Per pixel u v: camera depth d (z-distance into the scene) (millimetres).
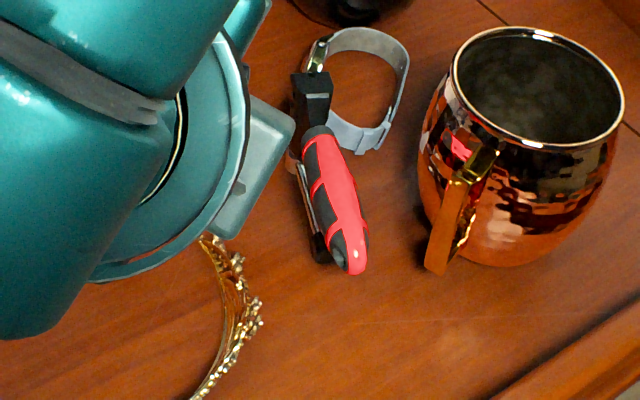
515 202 481
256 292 511
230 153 226
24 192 145
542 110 553
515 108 557
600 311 528
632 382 512
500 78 544
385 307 514
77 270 159
